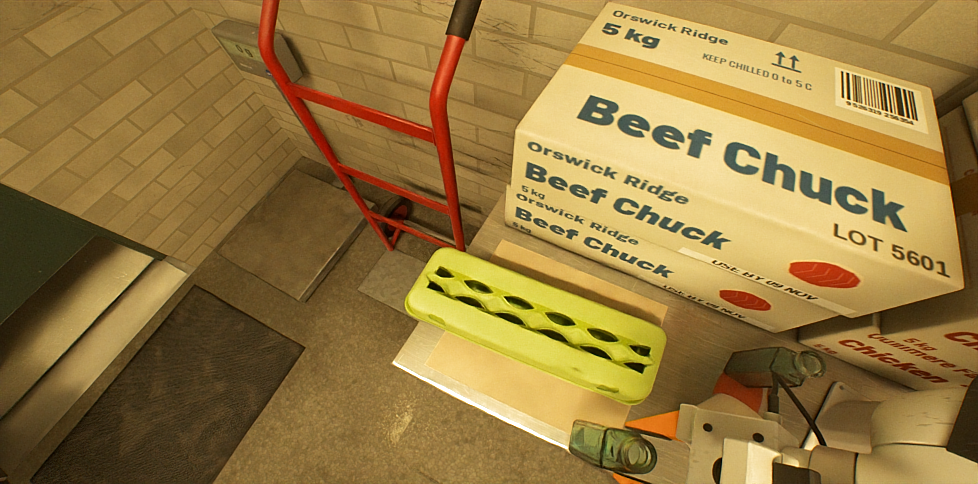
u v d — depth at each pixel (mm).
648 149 315
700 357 430
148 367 1253
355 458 1115
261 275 1354
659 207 329
